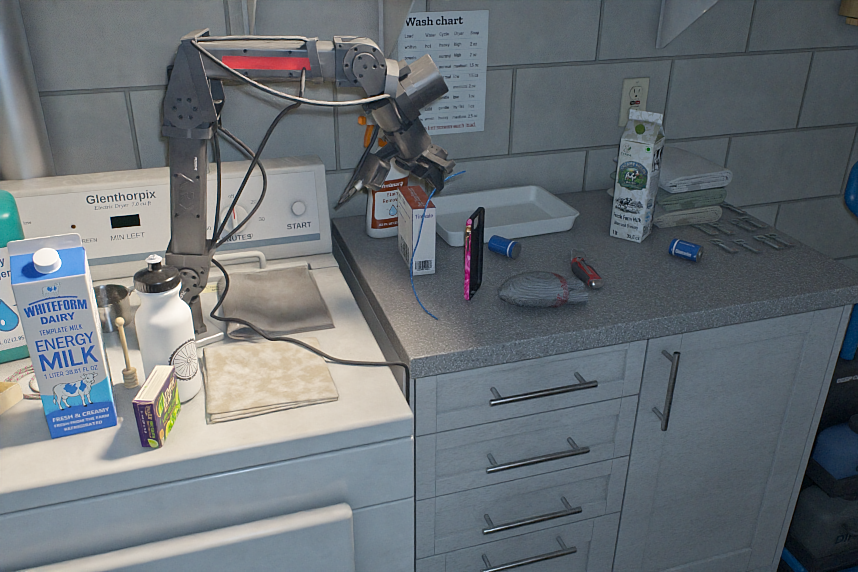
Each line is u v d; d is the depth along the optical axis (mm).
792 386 1589
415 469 1371
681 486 1620
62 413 1007
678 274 1489
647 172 1553
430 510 1420
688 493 1637
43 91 1454
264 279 1425
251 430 1038
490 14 1651
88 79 1469
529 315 1339
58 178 1416
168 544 1015
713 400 1536
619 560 1651
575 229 1687
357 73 1079
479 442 1395
